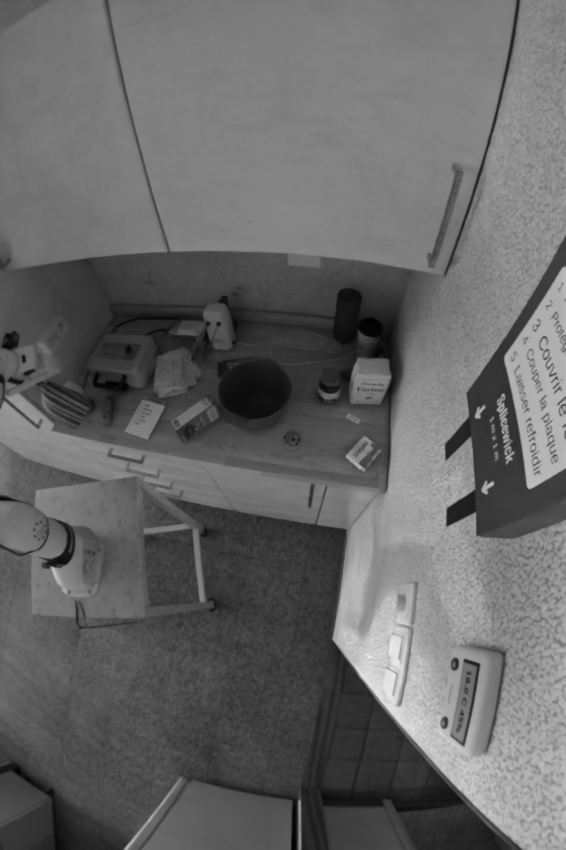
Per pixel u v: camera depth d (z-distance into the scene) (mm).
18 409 900
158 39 240
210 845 542
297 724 1236
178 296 1193
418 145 372
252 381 1049
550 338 195
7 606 1453
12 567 1583
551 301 192
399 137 368
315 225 547
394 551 727
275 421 1031
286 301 1146
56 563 699
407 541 645
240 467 961
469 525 387
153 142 414
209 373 1128
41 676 1263
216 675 1368
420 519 592
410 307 897
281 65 291
